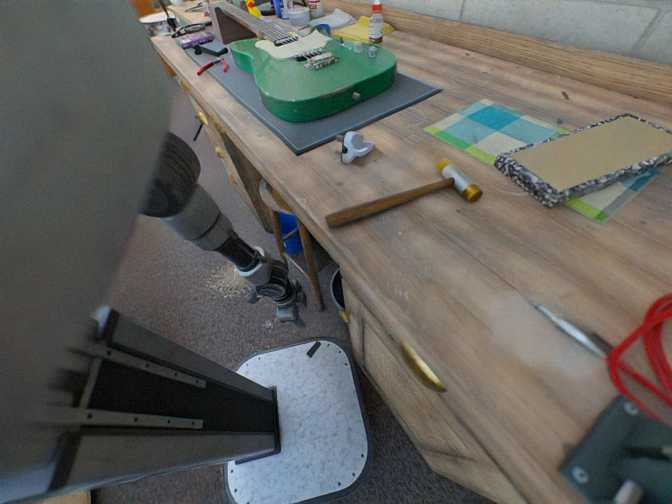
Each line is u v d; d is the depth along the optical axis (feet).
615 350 0.740
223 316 4.194
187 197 1.150
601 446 0.638
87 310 0.199
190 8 4.241
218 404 1.562
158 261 4.988
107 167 0.237
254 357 2.931
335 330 3.905
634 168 1.140
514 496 1.135
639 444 0.595
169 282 4.677
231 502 2.228
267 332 3.975
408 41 2.525
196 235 1.313
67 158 0.200
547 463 0.650
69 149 0.203
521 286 0.934
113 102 0.263
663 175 1.198
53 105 0.196
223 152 3.895
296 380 2.753
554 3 1.758
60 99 0.203
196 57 2.731
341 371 2.769
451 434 1.545
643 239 1.006
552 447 0.667
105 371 0.882
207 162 6.857
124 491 2.994
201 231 1.309
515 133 1.481
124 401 0.929
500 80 1.886
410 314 0.906
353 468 2.291
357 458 2.330
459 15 2.269
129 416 0.922
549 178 1.144
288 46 2.001
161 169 1.006
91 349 0.838
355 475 2.263
